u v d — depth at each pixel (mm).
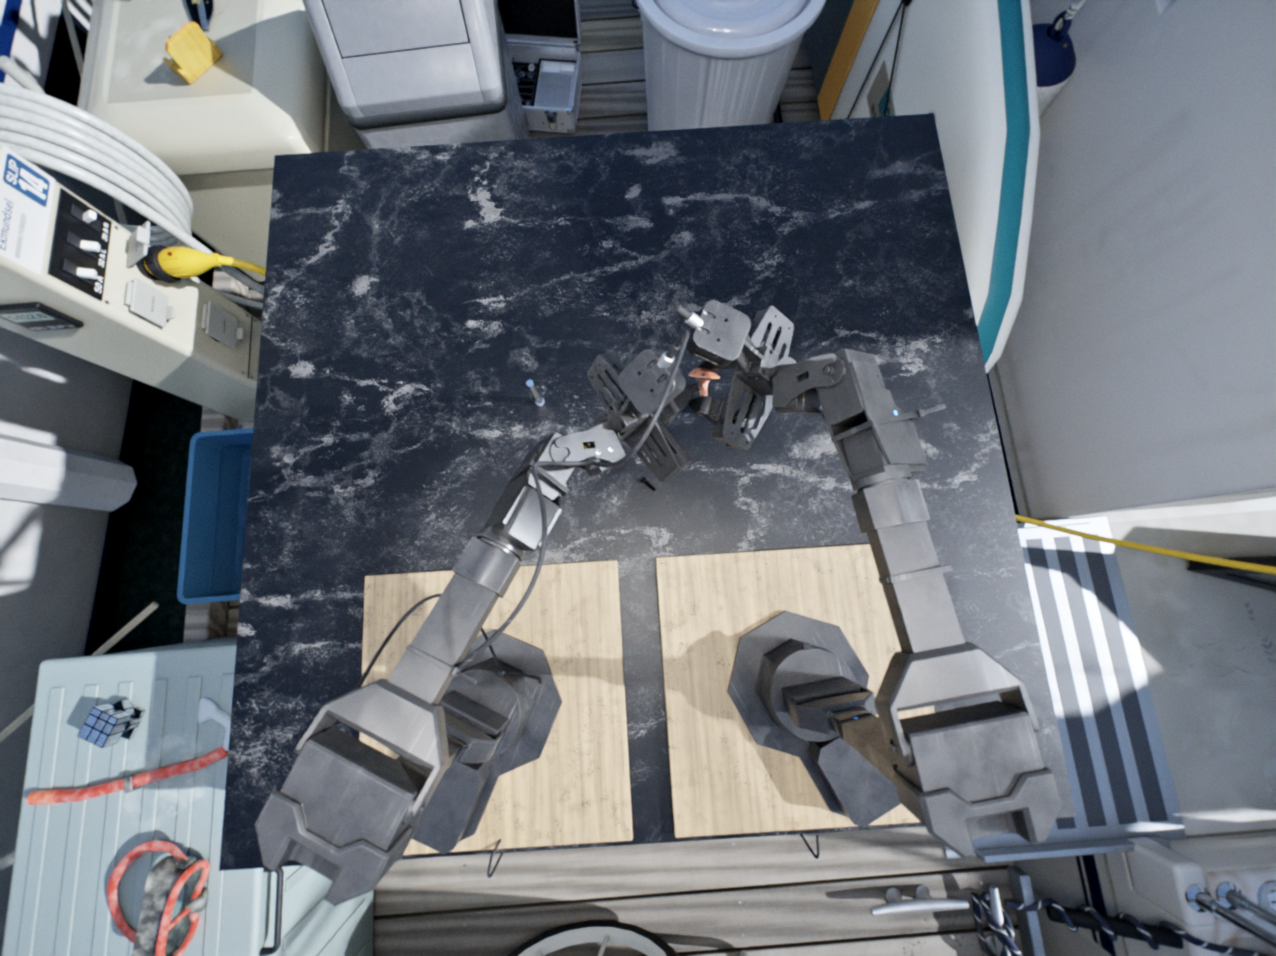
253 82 1165
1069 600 1508
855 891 1380
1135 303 1240
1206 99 1062
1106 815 1402
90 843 984
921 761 362
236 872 972
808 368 455
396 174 987
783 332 548
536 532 433
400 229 964
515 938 1368
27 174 852
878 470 412
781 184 973
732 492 864
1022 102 964
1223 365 1069
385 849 356
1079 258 1379
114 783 983
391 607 821
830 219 958
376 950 1367
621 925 1337
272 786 788
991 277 1008
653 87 1476
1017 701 379
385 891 1393
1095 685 1463
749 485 866
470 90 1088
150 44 1188
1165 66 1134
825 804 761
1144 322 1222
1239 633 1490
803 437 880
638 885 1388
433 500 868
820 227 955
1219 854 1314
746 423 536
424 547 853
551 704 783
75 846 981
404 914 1394
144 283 1028
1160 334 1188
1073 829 1397
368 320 930
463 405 898
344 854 352
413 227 965
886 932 1361
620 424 512
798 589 819
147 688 1035
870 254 943
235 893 965
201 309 1188
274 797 359
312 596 840
